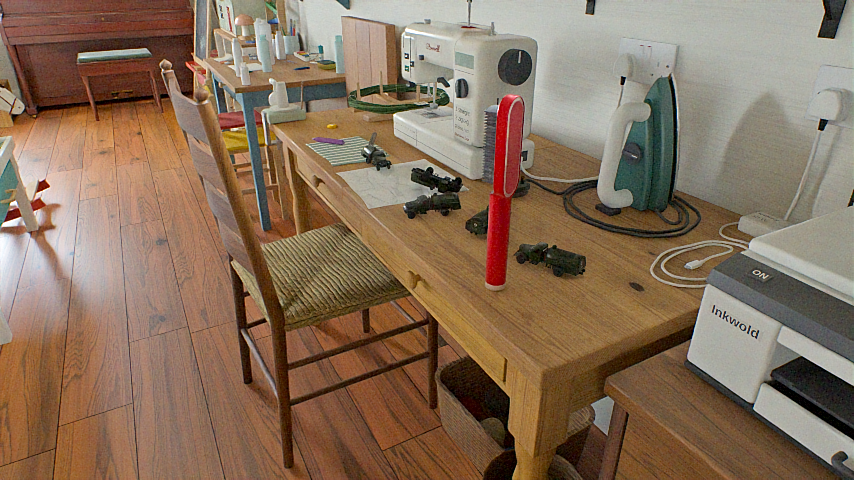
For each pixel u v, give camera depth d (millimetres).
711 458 517
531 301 741
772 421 537
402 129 1373
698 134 1058
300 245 1533
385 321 1958
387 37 1932
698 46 1018
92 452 1440
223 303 2070
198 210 2855
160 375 1709
